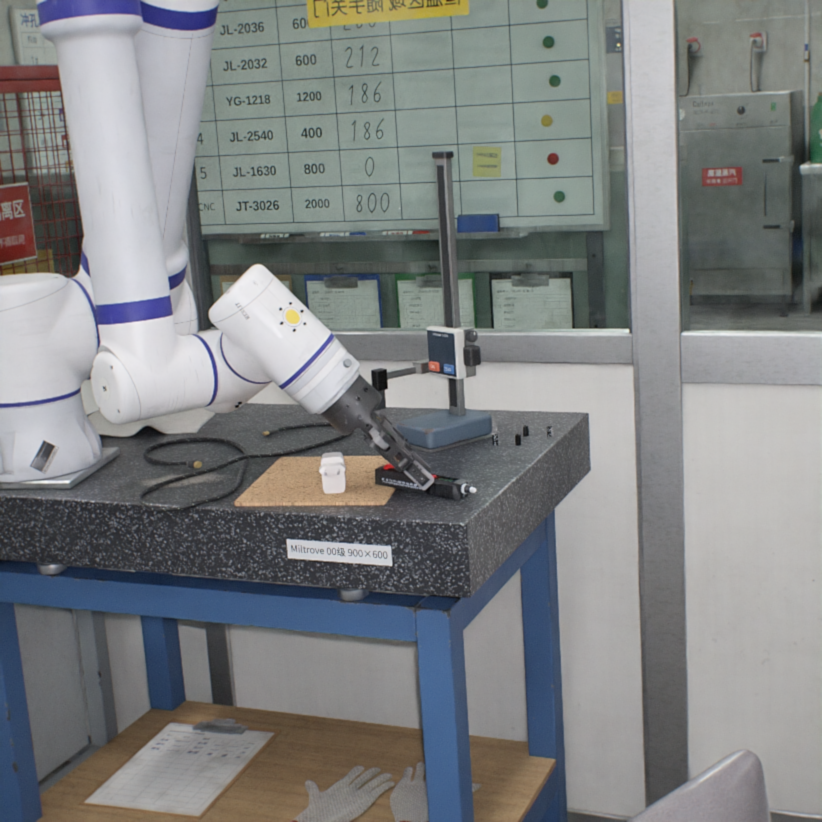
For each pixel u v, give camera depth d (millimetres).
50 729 2634
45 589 2080
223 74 3732
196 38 1865
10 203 3604
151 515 1911
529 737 2342
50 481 2015
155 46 1853
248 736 2479
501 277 3586
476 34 3448
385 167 3620
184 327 2153
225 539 1875
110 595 2037
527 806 2189
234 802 2257
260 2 3644
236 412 2438
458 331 2091
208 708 2614
